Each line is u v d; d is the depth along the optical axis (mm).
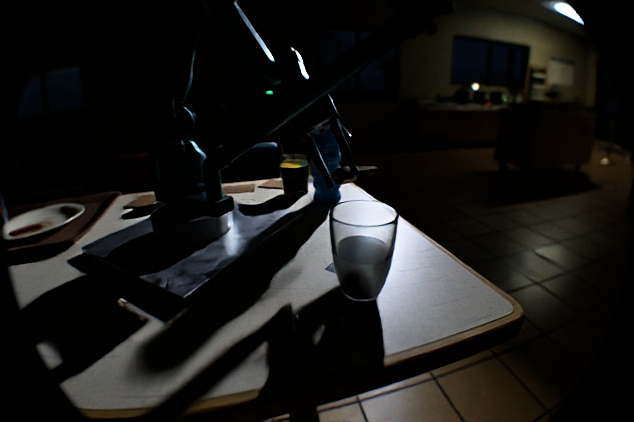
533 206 2574
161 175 458
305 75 490
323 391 244
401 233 526
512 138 3574
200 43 4421
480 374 988
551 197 2793
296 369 261
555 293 1378
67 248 496
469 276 389
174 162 446
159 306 347
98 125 3920
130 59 4226
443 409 875
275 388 242
